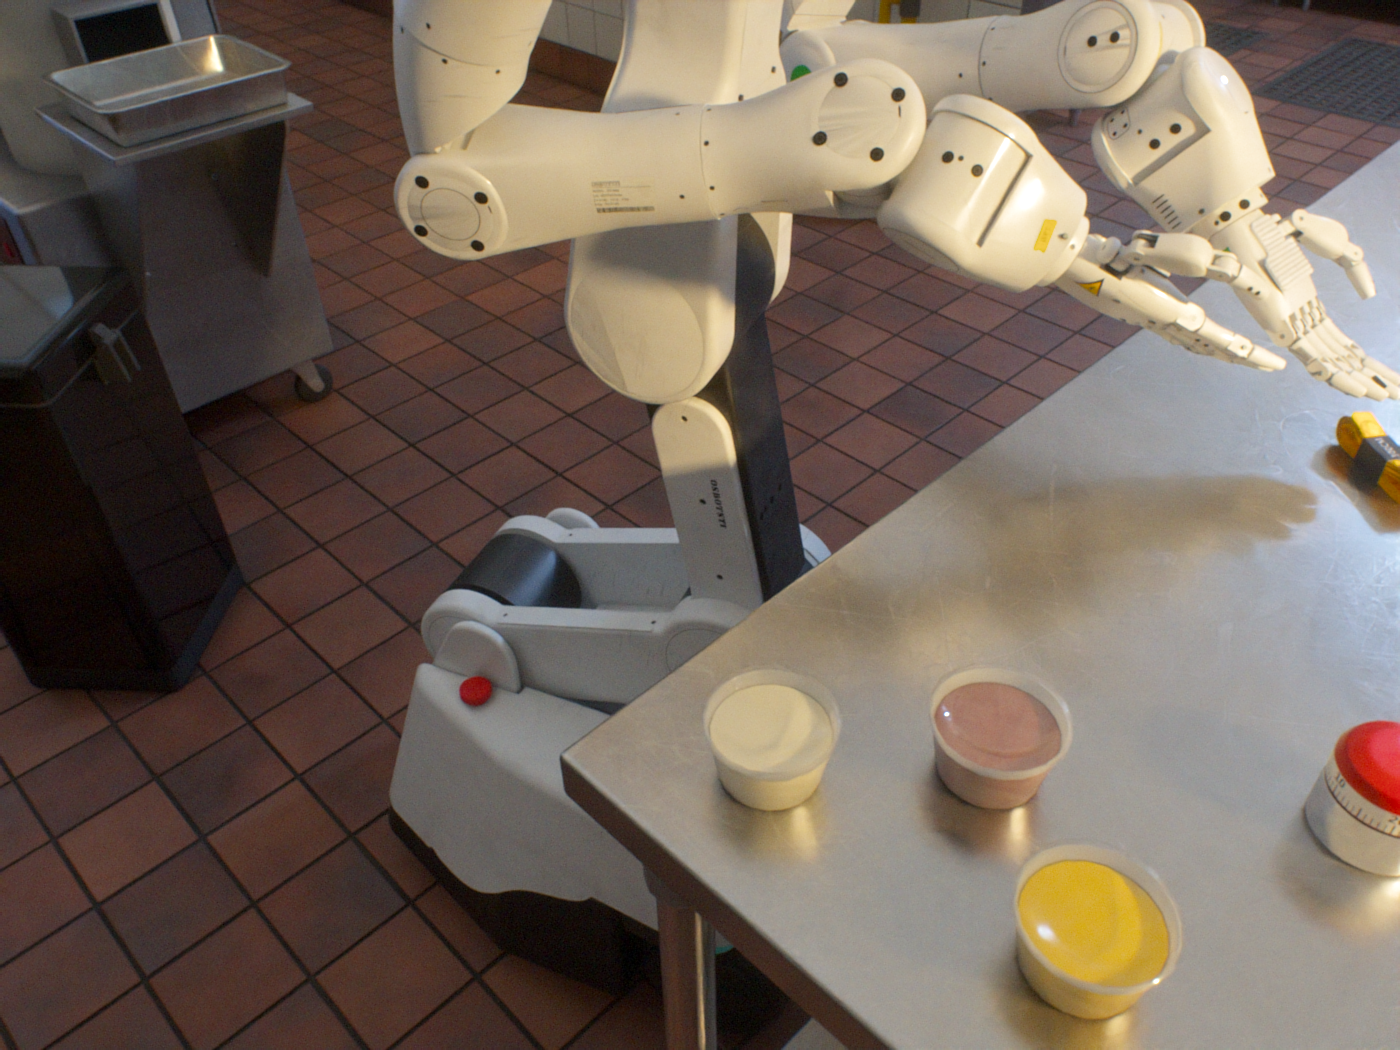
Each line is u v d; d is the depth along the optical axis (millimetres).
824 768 636
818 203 785
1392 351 1002
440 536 2228
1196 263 715
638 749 671
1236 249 844
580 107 4074
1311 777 648
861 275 3047
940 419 2513
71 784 1777
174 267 2185
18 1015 1489
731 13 857
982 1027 539
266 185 2094
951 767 625
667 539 1417
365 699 1904
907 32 996
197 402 2349
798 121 747
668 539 1416
